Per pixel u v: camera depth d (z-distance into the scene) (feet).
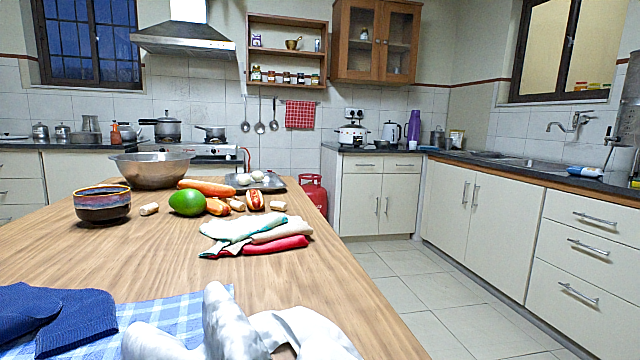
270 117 9.368
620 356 4.184
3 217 6.742
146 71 8.375
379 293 1.452
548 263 5.181
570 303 4.829
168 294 1.380
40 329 1.089
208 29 7.589
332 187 8.640
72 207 2.561
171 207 2.467
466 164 7.088
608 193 4.301
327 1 9.105
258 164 9.567
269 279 1.540
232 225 2.055
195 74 8.664
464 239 7.184
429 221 8.565
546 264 5.212
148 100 8.525
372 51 8.693
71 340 1.040
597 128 6.098
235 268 1.639
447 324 5.516
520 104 7.797
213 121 9.019
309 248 1.927
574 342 4.888
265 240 1.869
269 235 1.878
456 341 5.092
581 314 4.670
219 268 1.632
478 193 6.736
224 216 2.478
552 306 5.115
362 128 8.668
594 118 6.150
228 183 3.334
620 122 4.958
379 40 8.575
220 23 8.577
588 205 4.561
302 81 8.916
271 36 8.945
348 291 1.459
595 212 4.470
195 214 2.433
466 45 9.750
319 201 8.430
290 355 1.052
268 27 8.878
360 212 8.706
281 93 9.301
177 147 7.460
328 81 9.552
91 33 8.317
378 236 9.220
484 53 9.015
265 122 9.363
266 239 1.869
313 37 9.216
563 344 5.059
